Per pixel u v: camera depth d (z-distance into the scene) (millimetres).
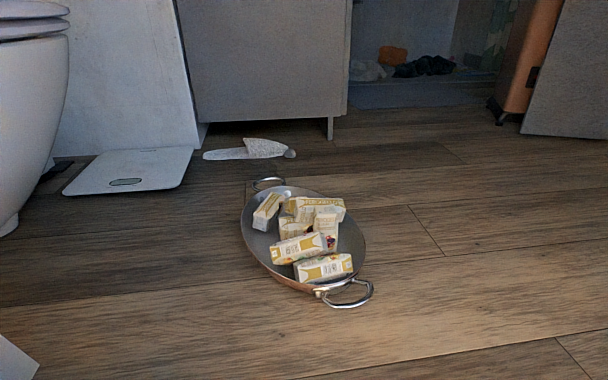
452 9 2738
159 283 590
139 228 733
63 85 489
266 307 545
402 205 822
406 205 822
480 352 476
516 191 886
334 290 535
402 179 943
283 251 591
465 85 2035
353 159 1063
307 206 640
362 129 1316
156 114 1055
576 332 506
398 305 550
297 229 672
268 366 456
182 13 934
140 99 1025
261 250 667
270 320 523
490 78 2225
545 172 987
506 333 504
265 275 609
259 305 548
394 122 1395
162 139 1099
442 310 541
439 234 719
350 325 515
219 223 751
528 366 458
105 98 1007
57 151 1063
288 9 972
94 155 1081
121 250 668
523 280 601
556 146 1168
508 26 2016
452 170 996
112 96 1007
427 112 1526
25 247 675
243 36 989
